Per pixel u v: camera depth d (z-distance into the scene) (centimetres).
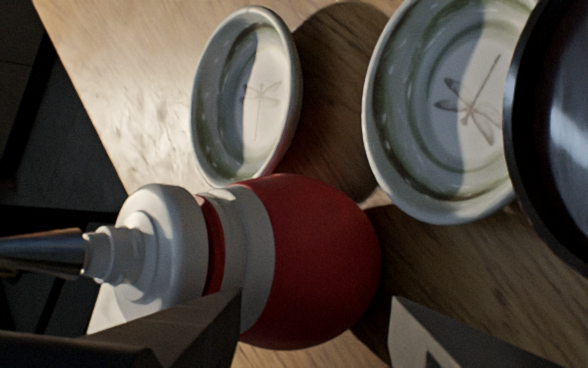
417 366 14.3
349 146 38.5
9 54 317.6
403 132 34.0
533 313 29.6
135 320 13.3
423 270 34.0
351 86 38.8
